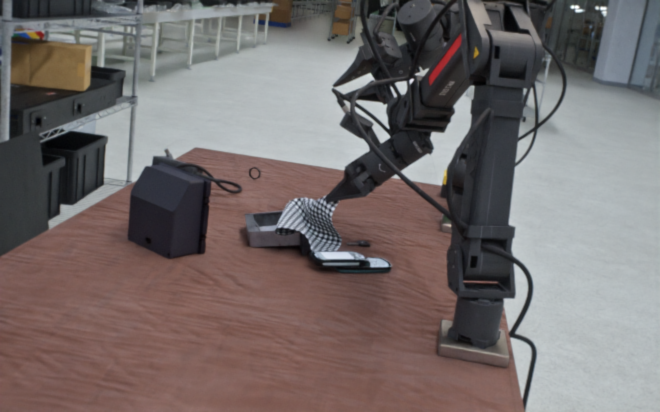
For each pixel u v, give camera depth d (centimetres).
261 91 952.5
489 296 103.6
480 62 100.1
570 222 521.5
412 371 98.5
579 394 281.1
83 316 101.7
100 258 122.3
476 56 100.9
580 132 960.7
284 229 136.2
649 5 1751.5
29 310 101.4
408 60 138.7
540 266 420.6
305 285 122.3
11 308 101.3
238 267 126.2
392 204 177.4
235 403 85.7
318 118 808.3
